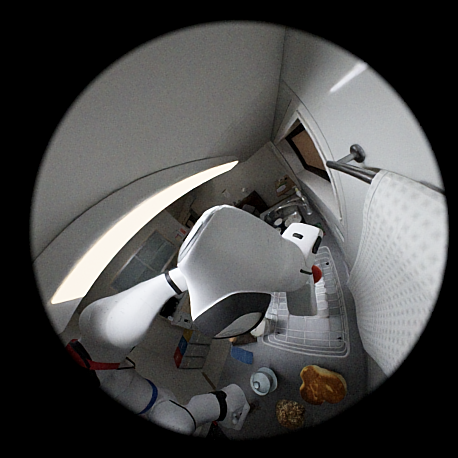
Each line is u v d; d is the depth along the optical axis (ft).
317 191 1.277
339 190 0.526
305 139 1.127
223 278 0.215
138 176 0.242
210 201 11.714
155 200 0.323
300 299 0.428
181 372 1.569
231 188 9.789
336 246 1.171
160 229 5.425
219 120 0.333
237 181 9.069
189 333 3.245
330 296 0.830
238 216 0.242
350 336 0.341
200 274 0.203
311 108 0.215
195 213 13.512
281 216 3.734
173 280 0.524
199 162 0.560
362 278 0.234
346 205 0.513
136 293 0.339
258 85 0.186
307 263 0.358
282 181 6.104
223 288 0.231
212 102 0.197
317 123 0.273
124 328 0.172
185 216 15.214
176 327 3.589
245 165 7.739
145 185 0.265
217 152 0.713
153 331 2.644
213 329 0.213
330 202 0.957
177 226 6.446
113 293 2.127
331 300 0.752
